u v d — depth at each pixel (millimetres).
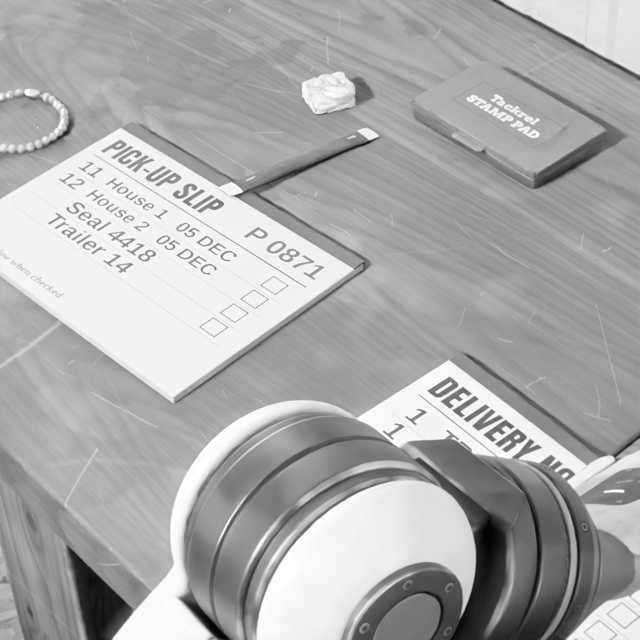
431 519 408
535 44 1100
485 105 1023
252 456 421
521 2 1151
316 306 907
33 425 843
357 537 398
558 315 899
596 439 830
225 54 1095
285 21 1124
